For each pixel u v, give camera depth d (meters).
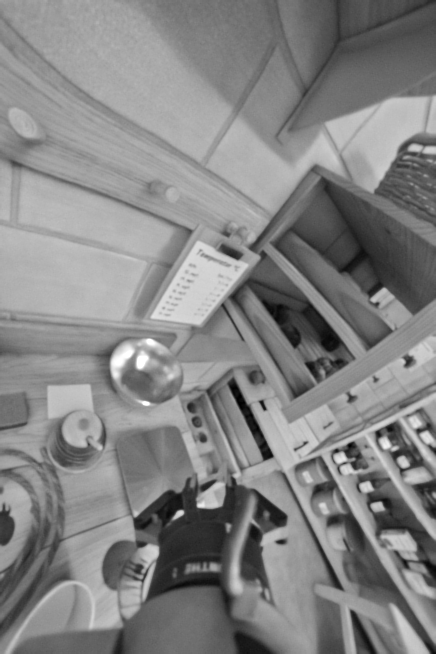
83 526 0.311
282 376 0.446
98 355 0.571
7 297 0.348
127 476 0.396
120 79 0.196
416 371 1.274
